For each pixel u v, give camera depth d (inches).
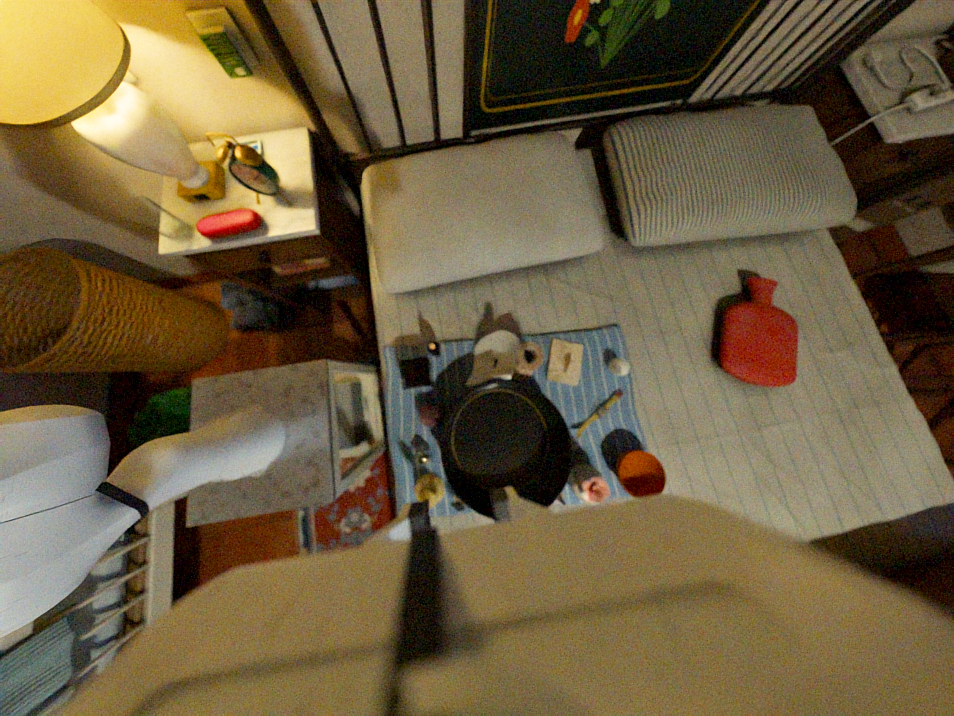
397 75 23.92
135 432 42.20
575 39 22.13
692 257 28.87
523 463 24.21
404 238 23.89
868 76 27.66
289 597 2.80
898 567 23.05
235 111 24.47
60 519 10.66
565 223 24.29
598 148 31.78
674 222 24.85
